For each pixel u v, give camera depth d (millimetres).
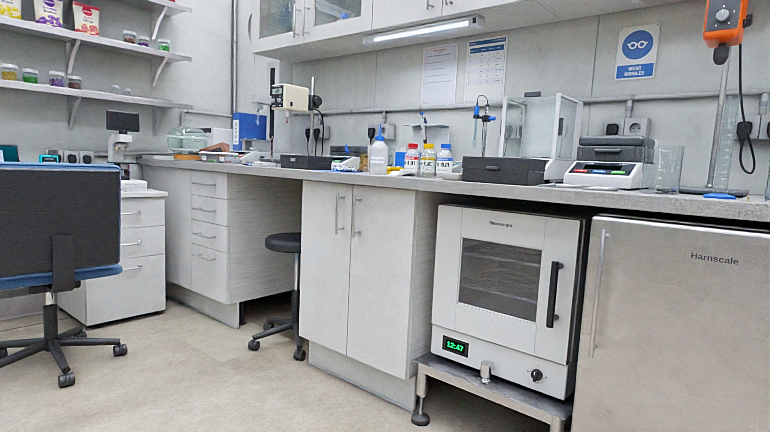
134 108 3005
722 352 1069
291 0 2990
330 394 1910
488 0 1812
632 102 1782
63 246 1804
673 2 1689
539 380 1477
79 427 1611
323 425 1687
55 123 2692
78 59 2743
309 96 2569
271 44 2698
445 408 1844
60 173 1761
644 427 1184
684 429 1127
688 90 1682
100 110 2859
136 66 2987
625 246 1185
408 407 1815
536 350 1467
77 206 1822
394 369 1766
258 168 2181
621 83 1820
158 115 3124
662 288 1138
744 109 1584
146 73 3037
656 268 1144
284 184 2721
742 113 1452
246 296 2607
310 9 2467
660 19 1724
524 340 1491
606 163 1489
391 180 1667
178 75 3196
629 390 1201
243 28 3408
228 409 1764
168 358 2175
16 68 2376
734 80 1597
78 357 2145
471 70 2231
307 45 2565
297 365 2162
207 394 1866
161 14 2935
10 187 1664
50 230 1775
